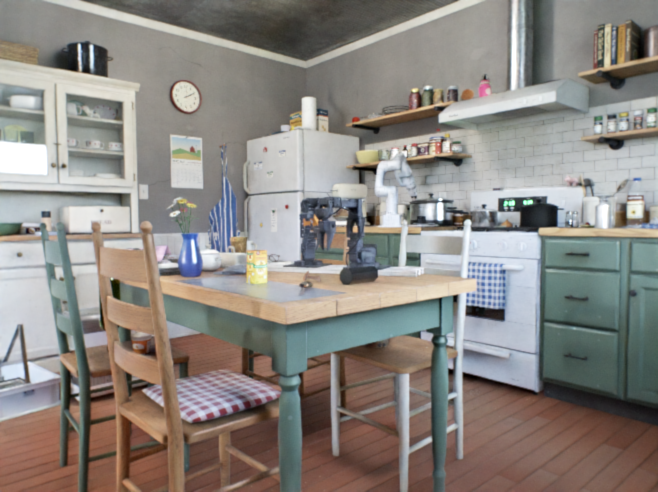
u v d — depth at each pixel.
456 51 3.645
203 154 4.243
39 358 3.094
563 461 1.955
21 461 1.984
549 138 3.154
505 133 3.378
